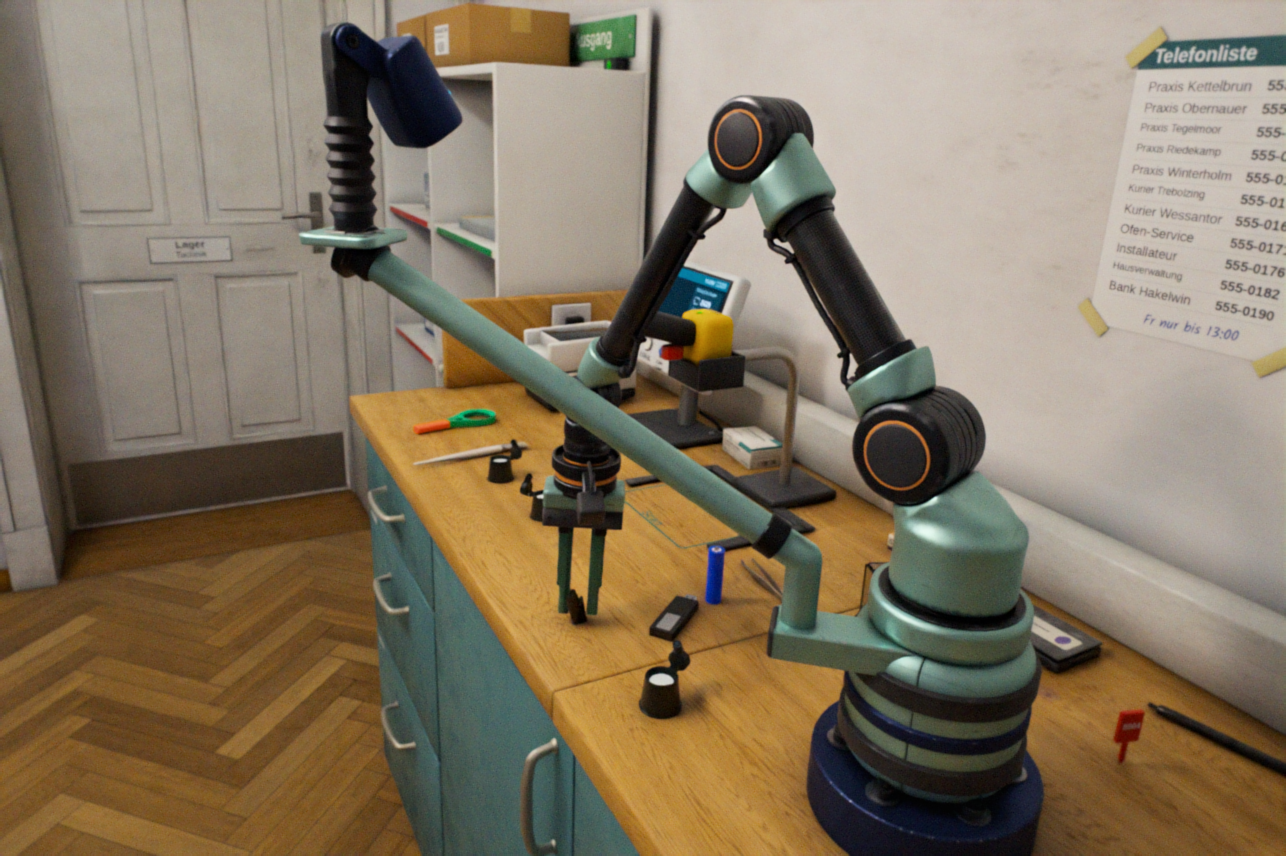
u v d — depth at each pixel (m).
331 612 2.642
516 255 1.796
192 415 3.134
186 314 3.031
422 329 2.632
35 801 1.894
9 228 2.638
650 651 0.914
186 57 2.821
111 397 3.002
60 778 1.960
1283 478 0.869
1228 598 0.890
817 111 1.411
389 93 0.637
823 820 0.689
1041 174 1.068
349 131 0.631
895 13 1.244
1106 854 0.680
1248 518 0.902
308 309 3.210
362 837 1.835
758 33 1.522
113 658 2.385
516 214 1.771
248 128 2.960
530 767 0.901
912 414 0.614
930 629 0.616
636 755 0.764
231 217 3.021
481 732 1.173
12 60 2.619
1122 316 0.996
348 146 0.633
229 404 3.192
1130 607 0.947
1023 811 0.654
